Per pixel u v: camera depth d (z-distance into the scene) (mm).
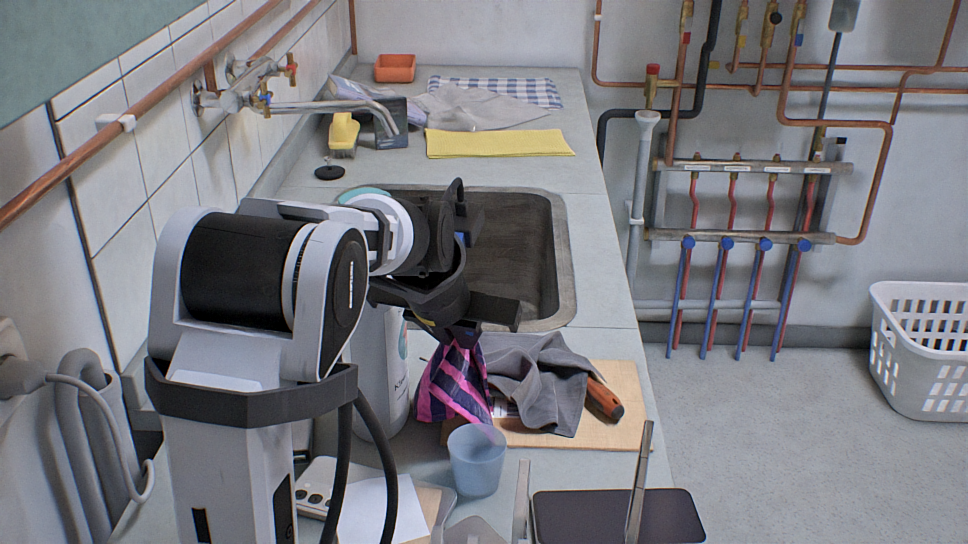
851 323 2639
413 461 895
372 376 870
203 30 1161
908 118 2302
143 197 984
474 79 2131
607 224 1409
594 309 1170
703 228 2493
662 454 909
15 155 739
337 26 2052
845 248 2508
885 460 2215
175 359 395
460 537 781
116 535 800
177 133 1080
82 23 222
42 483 797
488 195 1522
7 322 709
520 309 775
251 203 444
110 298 908
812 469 2182
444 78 2125
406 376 924
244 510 396
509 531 810
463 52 2256
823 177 2376
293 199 1486
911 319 2551
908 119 2303
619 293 1209
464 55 2260
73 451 793
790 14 2175
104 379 834
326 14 1927
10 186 733
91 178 860
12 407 708
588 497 839
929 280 2552
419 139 1759
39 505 792
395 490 473
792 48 2091
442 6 2198
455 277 689
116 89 909
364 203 574
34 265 773
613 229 1393
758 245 2404
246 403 373
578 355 1041
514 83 2104
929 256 2511
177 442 389
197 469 392
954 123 2304
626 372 1033
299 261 393
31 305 770
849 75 2249
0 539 732
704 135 2348
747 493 2103
